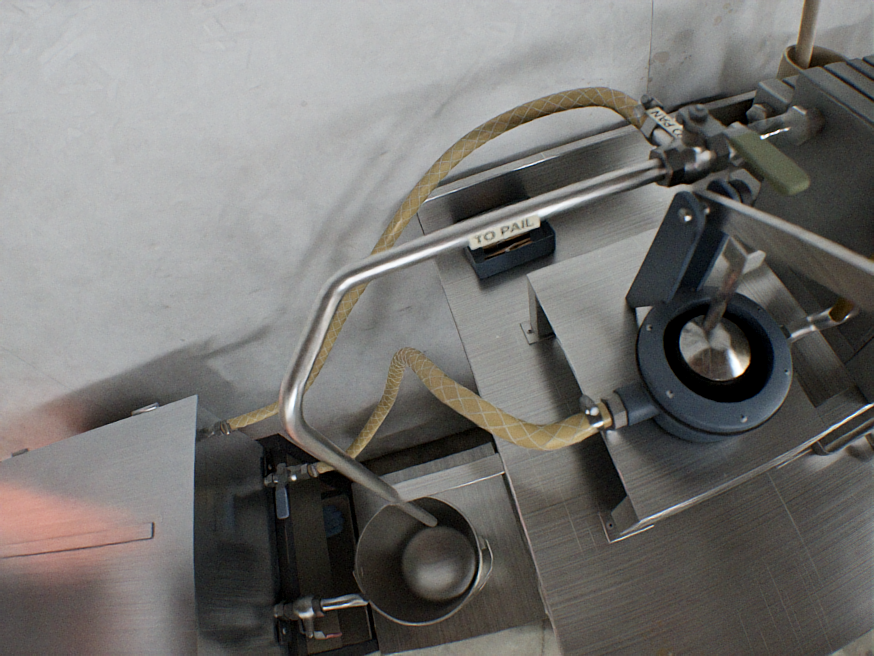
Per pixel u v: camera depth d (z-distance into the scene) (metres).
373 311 0.823
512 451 0.462
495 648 1.000
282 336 0.829
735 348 0.281
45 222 0.519
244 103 0.472
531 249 0.577
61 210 0.513
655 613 0.326
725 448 0.303
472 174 0.620
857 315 0.269
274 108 0.486
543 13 0.444
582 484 0.418
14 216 0.496
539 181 0.603
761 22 0.461
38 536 0.609
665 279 0.313
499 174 0.582
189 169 0.522
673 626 0.313
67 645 0.480
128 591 0.511
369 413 1.155
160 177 0.519
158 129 0.469
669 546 0.355
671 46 0.490
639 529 0.371
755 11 0.448
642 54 0.498
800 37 0.407
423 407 1.190
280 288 0.727
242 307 0.744
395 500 0.489
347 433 1.231
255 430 1.116
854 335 0.277
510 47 0.475
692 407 0.275
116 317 0.695
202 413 0.687
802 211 0.304
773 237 0.194
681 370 0.302
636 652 0.312
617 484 0.406
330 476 1.079
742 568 0.317
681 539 0.354
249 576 0.630
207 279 0.676
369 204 0.629
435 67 0.483
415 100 0.514
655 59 0.505
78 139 0.447
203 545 0.560
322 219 0.633
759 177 0.549
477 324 0.566
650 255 0.326
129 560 0.540
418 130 0.548
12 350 0.695
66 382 0.806
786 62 0.420
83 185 0.495
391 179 0.602
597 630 0.335
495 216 0.283
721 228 0.240
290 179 0.569
